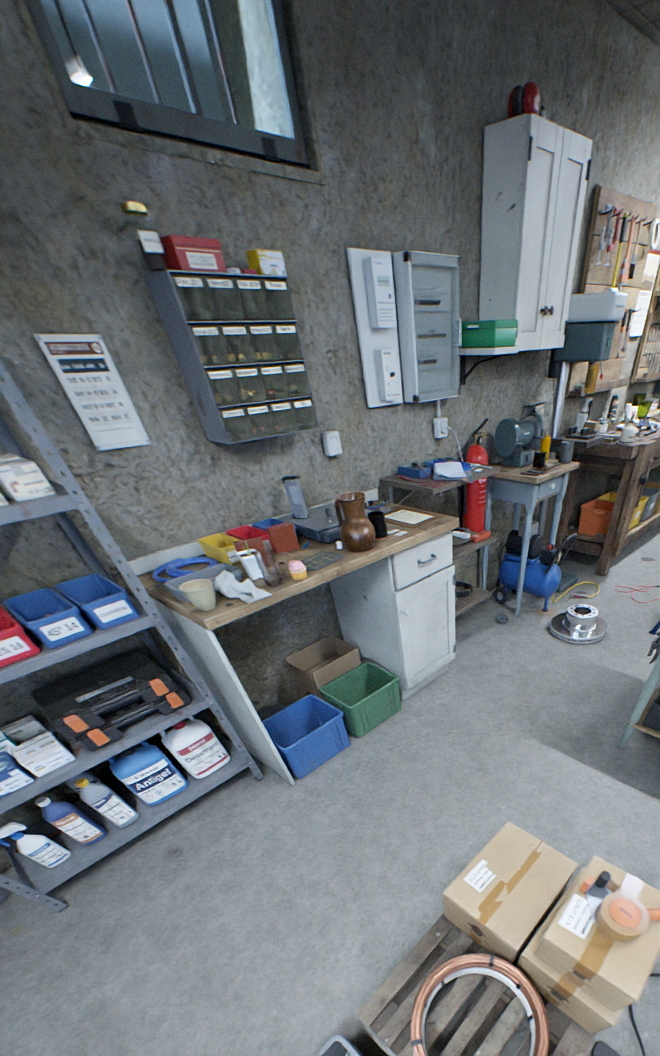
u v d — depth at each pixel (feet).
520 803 5.868
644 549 12.390
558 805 5.826
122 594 3.857
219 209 3.830
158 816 5.293
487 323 5.826
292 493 5.283
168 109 3.403
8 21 2.722
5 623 3.890
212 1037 3.993
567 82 5.638
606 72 5.996
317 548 5.179
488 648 8.754
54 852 4.727
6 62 2.782
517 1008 3.676
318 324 4.883
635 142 6.994
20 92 2.869
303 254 4.452
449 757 6.539
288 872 5.205
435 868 5.190
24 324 3.360
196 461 4.664
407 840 5.488
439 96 4.655
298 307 4.644
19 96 2.874
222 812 5.894
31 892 4.551
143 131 3.402
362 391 5.671
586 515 10.844
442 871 5.159
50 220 3.205
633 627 9.206
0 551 3.874
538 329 6.545
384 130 4.442
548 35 5.177
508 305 6.071
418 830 5.594
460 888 3.772
